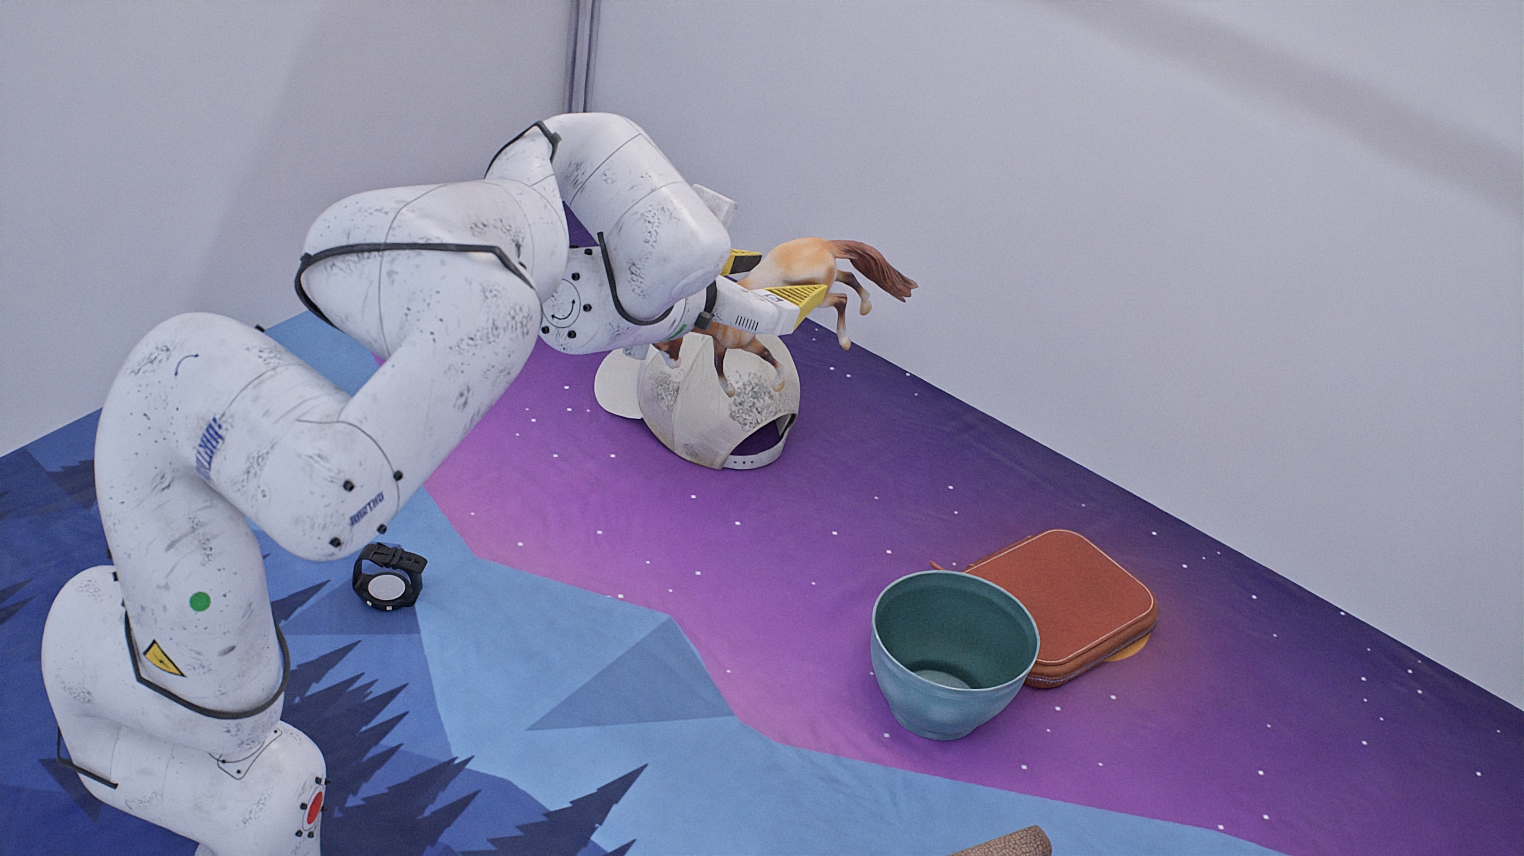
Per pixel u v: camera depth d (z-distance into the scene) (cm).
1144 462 183.2
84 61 149.3
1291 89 152.6
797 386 180.3
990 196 181.6
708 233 105.1
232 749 91.2
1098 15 163.0
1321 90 150.6
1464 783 152.9
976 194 182.7
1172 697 158.6
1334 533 170.4
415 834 132.0
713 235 105.3
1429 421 157.5
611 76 211.9
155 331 82.3
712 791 141.0
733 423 174.5
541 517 168.3
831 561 168.9
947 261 189.5
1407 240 151.2
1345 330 159.8
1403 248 151.8
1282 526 174.4
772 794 141.6
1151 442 181.4
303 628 149.8
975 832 141.0
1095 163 170.9
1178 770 150.3
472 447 176.2
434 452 82.0
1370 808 148.8
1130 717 155.5
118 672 88.2
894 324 198.8
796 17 188.3
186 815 95.5
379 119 188.6
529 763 140.5
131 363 81.2
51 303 159.9
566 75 213.0
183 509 82.1
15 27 140.5
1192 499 180.9
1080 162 172.1
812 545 170.7
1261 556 177.9
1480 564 159.9
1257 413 170.7
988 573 165.1
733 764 143.9
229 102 167.9
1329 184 154.3
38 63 144.8
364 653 148.4
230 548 84.0
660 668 152.6
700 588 162.7
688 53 201.5
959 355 194.2
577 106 214.1
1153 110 163.7
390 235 82.6
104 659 88.4
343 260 83.0
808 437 186.4
